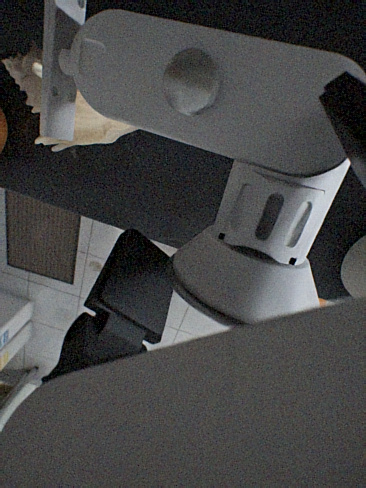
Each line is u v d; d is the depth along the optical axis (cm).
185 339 148.7
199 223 23.4
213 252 9.2
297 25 16.9
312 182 7.8
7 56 19.2
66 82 11.3
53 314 150.4
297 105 7.6
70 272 135.7
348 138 5.2
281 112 7.7
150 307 9.7
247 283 8.4
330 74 7.2
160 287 10.5
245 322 8.3
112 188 22.7
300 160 8.0
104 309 8.4
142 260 10.4
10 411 144.4
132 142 20.9
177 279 9.7
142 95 8.9
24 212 123.4
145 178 22.1
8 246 132.9
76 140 17.8
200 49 8.0
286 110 7.7
